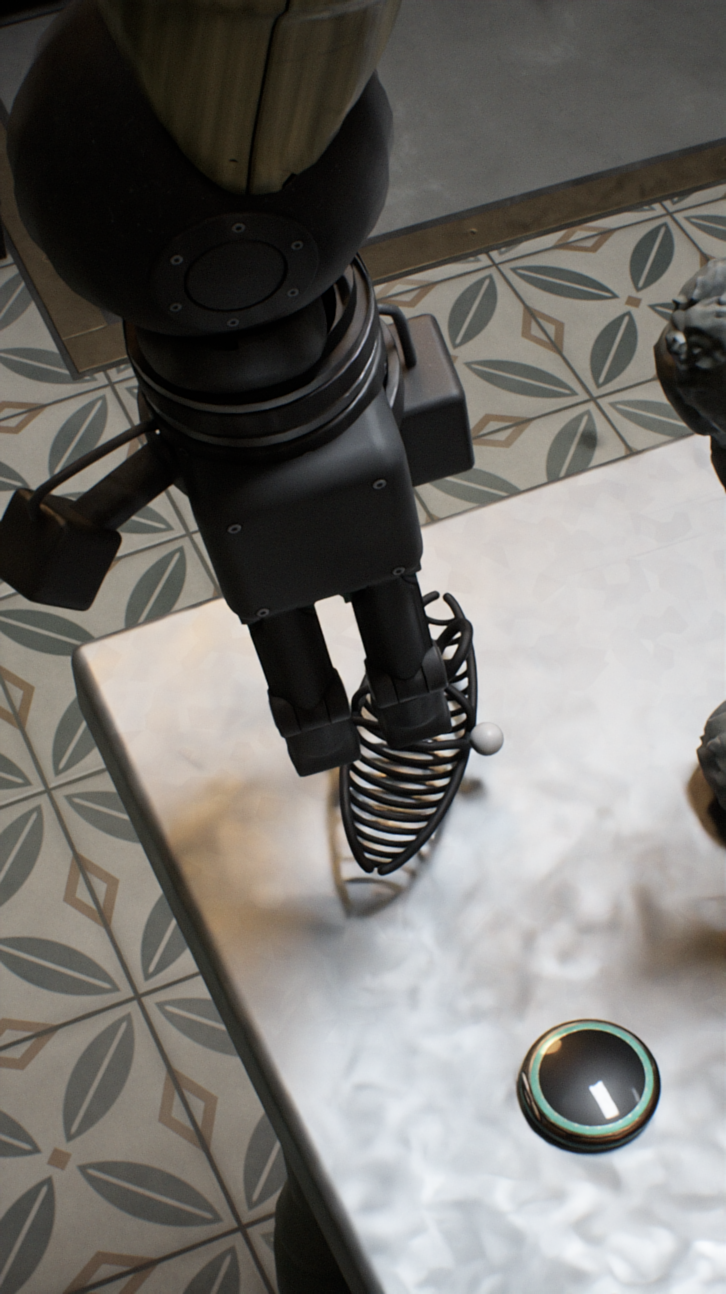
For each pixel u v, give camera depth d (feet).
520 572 2.554
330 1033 2.170
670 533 2.594
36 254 6.466
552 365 6.172
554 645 2.485
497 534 2.592
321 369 1.602
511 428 6.011
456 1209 2.047
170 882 2.308
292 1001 2.193
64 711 5.389
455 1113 2.113
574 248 6.497
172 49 1.241
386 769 2.360
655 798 2.352
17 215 6.584
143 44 1.247
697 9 7.331
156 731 2.407
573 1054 2.121
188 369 1.514
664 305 6.339
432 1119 2.109
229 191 1.334
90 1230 4.514
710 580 2.548
